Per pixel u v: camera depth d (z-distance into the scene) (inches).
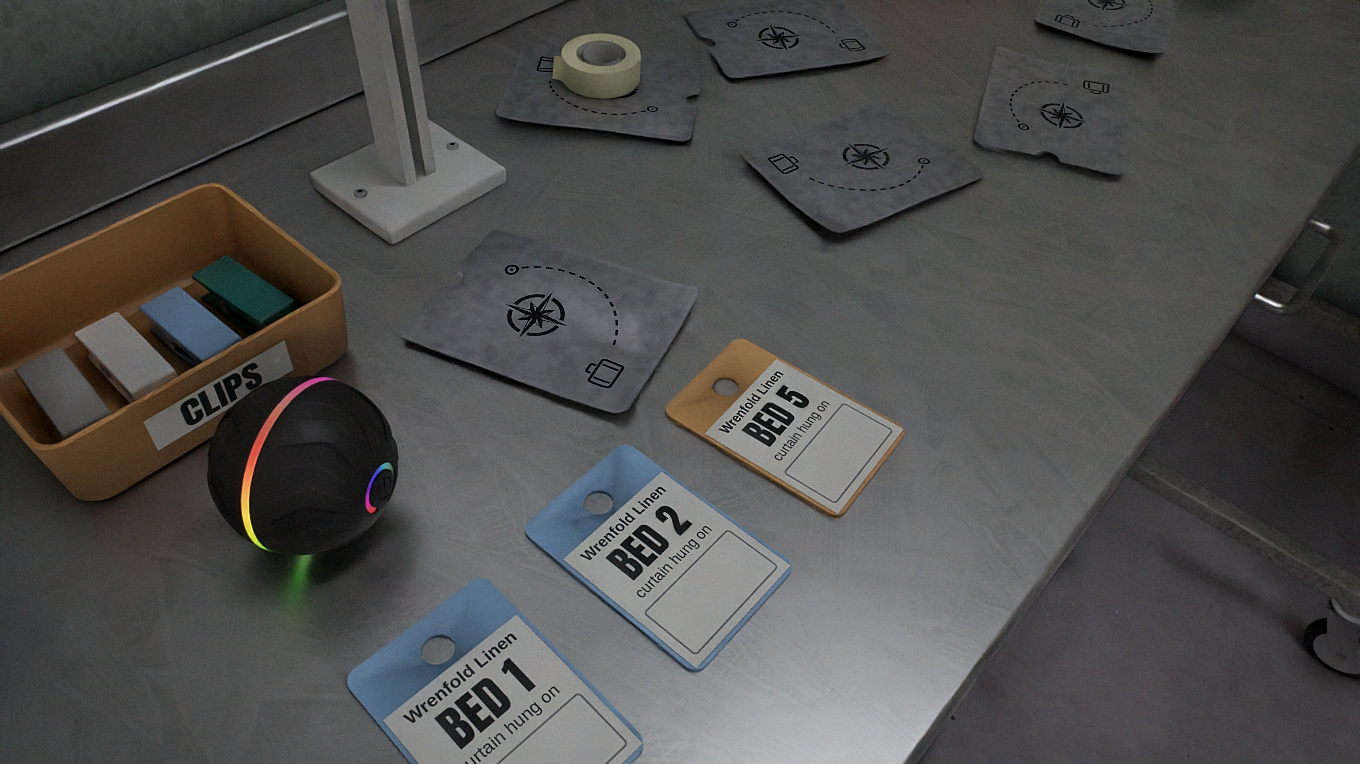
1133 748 50.57
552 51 28.36
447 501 17.89
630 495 18.09
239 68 23.47
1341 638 52.02
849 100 27.85
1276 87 29.74
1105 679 53.09
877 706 15.72
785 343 21.13
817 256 23.15
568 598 16.70
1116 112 27.93
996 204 24.93
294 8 25.08
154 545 16.93
